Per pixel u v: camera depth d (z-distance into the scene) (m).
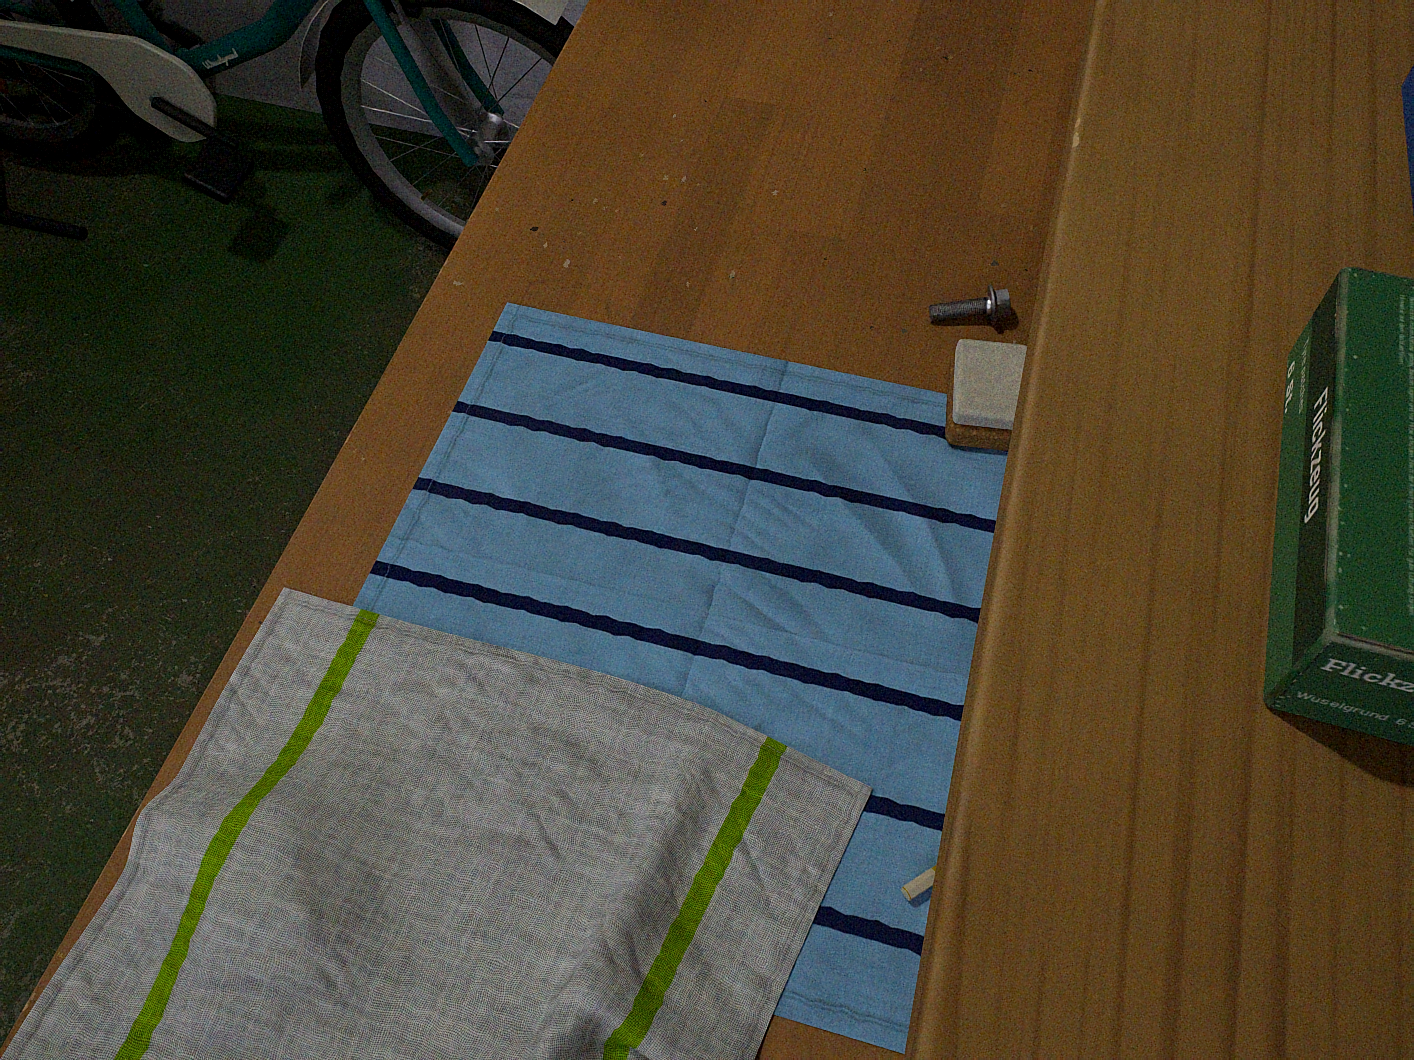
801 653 0.679
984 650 0.247
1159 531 0.260
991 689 0.240
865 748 0.647
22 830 1.452
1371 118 0.334
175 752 0.650
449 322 0.821
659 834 0.608
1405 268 0.303
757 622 0.690
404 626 0.689
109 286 1.945
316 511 0.736
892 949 0.590
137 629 1.600
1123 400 0.280
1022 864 0.221
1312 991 0.209
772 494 0.739
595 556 0.715
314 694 0.666
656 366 0.797
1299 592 0.232
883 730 0.653
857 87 0.956
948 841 0.227
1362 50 0.350
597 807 0.629
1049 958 0.212
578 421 0.772
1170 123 0.334
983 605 0.267
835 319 0.820
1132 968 0.211
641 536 0.723
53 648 1.586
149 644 1.588
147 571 1.650
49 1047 0.569
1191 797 0.227
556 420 0.772
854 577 0.706
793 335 0.812
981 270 0.844
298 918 0.577
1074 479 0.268
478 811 0.628
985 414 0.730
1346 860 0.221
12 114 2.179
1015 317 0.820
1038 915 0.216
